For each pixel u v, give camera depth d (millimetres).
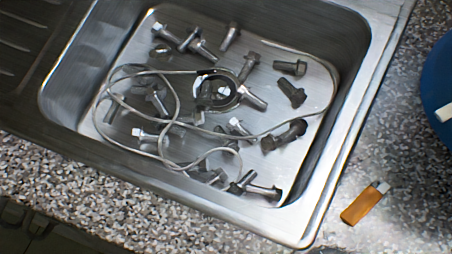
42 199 867
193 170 1043
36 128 900
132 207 863
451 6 970
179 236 850
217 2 1097
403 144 894
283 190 1045
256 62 1102
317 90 1106
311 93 1104
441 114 657
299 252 843
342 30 1021
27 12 971
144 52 1131
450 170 881
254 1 1049
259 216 857
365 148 892
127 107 1051
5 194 870
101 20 1014
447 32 946
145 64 1117
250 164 1060
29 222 1015
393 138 897
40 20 966
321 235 851
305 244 842
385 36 950
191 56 1128
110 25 1052
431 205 864
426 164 884
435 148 892
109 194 870
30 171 881
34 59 944
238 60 1125
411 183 875
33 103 913
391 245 846
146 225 855
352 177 878
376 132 900
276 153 1067
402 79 928
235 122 1056
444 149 892
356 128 898
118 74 1116
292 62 1104
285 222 854
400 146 893
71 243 1639
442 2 972
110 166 879
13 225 1097
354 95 917
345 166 880
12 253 1630
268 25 1098
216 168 1058
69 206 864
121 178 876
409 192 871
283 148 1070
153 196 869
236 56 1128
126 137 1076
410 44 948
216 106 1095
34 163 885
